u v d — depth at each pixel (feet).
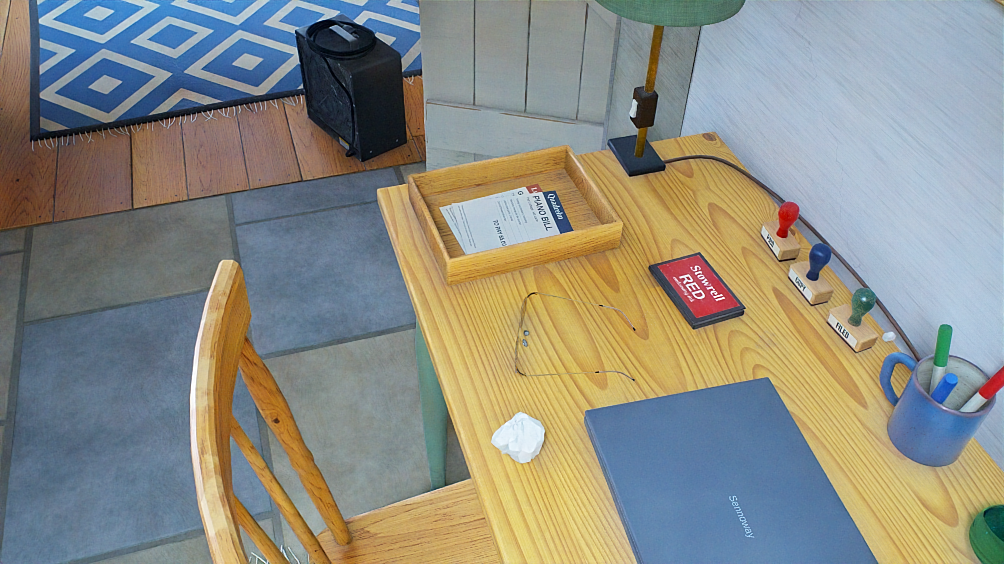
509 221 4.030
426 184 4.119
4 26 10.121
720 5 3.558
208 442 2.417
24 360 6.545
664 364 3.468
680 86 5.046
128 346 6.671
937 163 3.252
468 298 3.704
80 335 6.738
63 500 5.706
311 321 6.906
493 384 3.372
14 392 6.342
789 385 3.407
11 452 5.970
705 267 3.810
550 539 2.905
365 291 7.162
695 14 3.539
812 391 3.388
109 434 6.087
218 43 9.931
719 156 4.487
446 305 3.671
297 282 7.217
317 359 6.629
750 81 4.347
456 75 7.372
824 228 3.995
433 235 3.790
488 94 7.431
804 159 4.040
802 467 3.042
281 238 7.602
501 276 3.806
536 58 7.107
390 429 6.182
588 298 3.723
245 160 8.404
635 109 4.185
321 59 8.319
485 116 7.502
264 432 6.147
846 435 3.242
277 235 7.629
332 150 8.548
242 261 7.382
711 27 4.603
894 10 3.314
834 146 3.812
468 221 4.022
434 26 7.109
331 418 6.237
